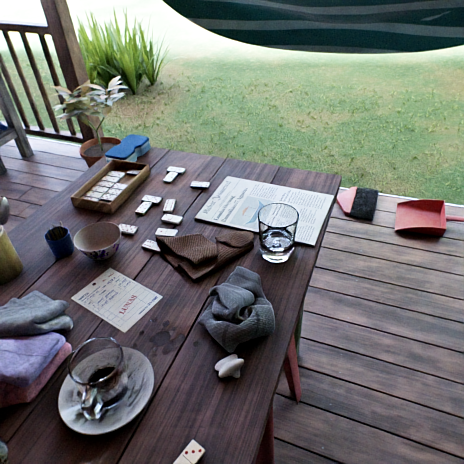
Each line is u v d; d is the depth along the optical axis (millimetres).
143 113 3322
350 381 1425
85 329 731
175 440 574
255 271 823
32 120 3293
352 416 1332
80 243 867
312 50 1849
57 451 572
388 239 1990
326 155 2654
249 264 839
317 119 3080
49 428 597
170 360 672
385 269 1834
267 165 1147
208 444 568
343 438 1281
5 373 600
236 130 3006
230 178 1091
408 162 2532
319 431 1300
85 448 573
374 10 1654
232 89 3645
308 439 1283
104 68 3438
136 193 1067
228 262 847
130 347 696
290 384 1370
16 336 663
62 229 889
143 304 767
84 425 581
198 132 3010
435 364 1464
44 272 852
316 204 980
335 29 1822
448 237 1981
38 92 3775
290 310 741
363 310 1660
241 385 632
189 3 1932
